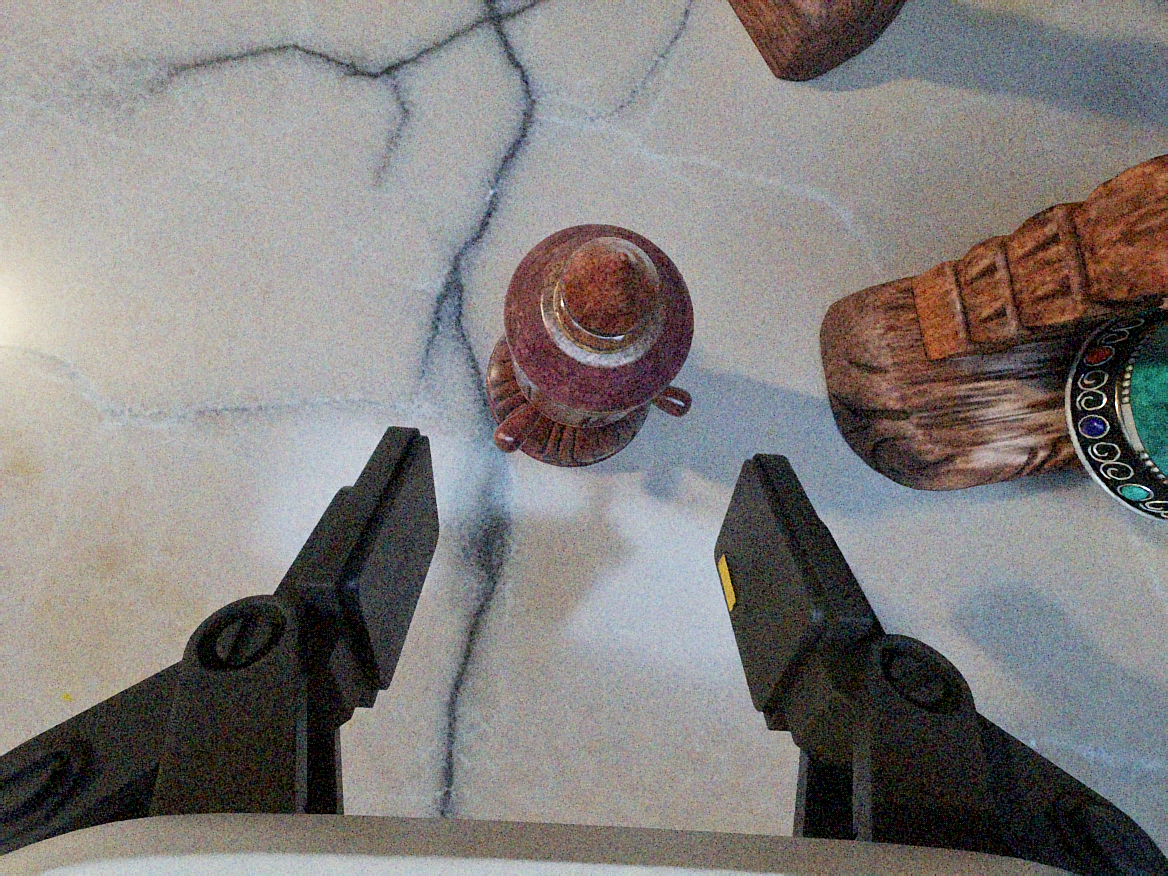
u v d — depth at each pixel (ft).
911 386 0.659
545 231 0.721
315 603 0.222
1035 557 0.764
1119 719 0.757
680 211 0.746
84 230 0.654
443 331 0.694
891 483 0.748
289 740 0.173
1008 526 0.763
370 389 0.677
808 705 0.242
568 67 0.744
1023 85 0.827
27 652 0.610
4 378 0.631
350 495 0.261
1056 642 0.756
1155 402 0.550
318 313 0.678
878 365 0.667
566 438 0.618
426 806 0.644
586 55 0.749
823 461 0.739
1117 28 0.855
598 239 0.335
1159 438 0.552
